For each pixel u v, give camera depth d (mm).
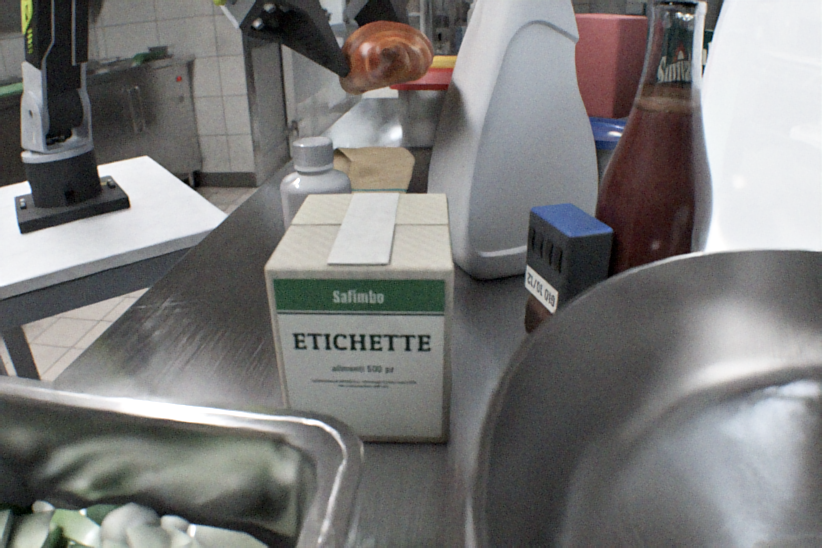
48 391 188
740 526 194
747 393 219
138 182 803
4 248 584
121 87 2605
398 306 225
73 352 1903
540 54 349
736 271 215
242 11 319
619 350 197
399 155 724
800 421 213
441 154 389
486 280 407
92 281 557
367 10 409
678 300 210
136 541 169
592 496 179
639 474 194
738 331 218
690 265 210
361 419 251
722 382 219
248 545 180
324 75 4874
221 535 182
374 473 240
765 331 219
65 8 566
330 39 332
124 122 2658
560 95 364
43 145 627
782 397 218
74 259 550
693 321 213
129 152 2722
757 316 218
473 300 380
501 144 362
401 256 228
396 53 306
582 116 377
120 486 187
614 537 174
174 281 416
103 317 2135
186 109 3377
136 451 182
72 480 190
